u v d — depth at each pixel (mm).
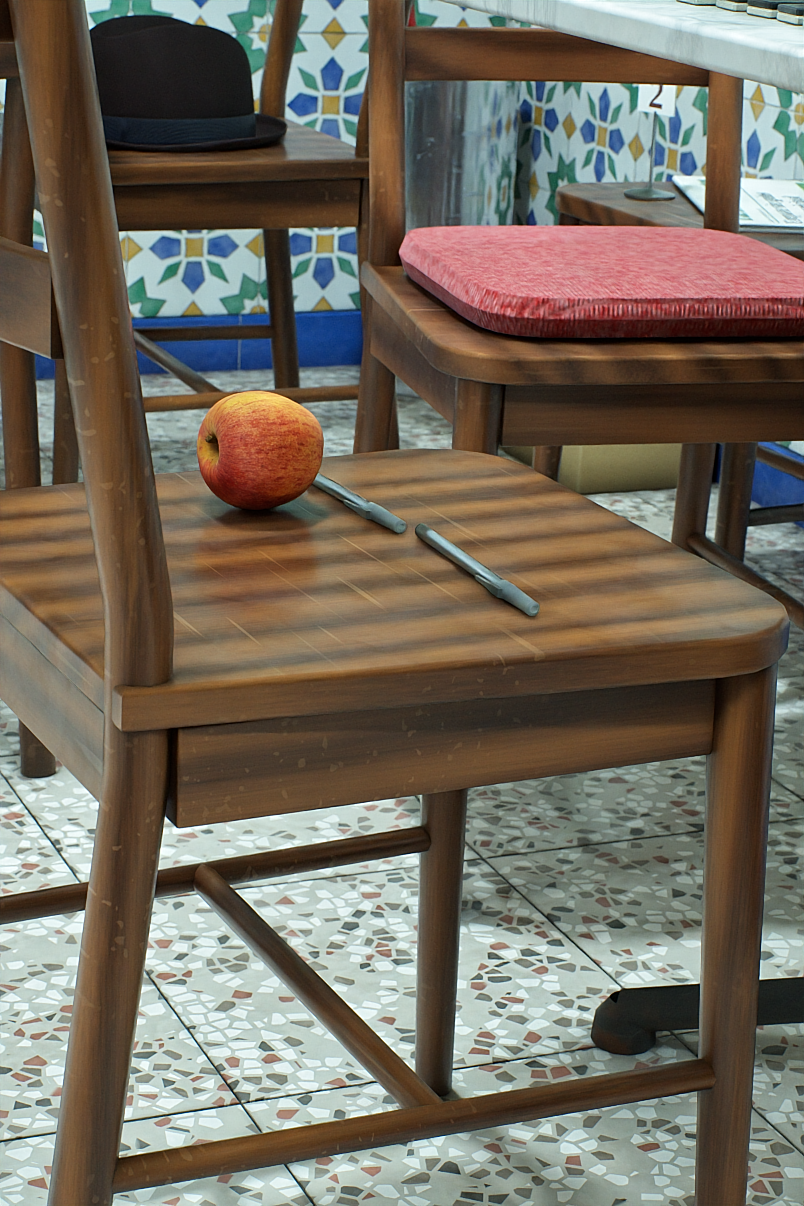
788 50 1290
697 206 2617
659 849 2228
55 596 1347
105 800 1249
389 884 2131
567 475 3303
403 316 2089
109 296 1159
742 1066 1435
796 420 2036
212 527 1478
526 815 2284
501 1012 1925
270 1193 1668
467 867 2172
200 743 1249
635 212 2579
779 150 3193
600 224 2618
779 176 3198
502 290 1991
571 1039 1890
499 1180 1698
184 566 1406
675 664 1326
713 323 2008
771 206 2608
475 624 1336
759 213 2563
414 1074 1411
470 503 1550
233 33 3697
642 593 1399
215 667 1256
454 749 1313
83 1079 1277
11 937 2003
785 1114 1800
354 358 3910
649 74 2314
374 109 2228
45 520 1475
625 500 3274
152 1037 1860
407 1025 1897
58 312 1170
